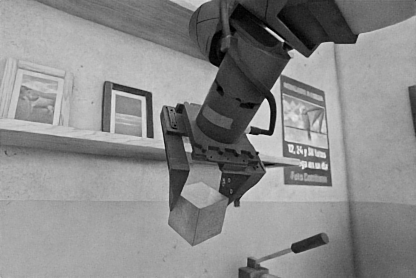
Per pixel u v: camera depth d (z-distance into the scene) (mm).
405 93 1173
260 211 967
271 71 225
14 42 616
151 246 720
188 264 771
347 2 174
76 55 690
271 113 275
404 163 1141
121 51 764
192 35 290
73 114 663
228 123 259
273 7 193
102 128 651
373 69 1295
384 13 180
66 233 611
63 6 667
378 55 1285
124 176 709
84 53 703
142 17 706
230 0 236
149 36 793
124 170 712
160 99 810
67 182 630
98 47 727
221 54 268
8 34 613
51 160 618
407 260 1110
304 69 1280
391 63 1235
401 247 1123
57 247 596
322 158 1240
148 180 745
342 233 1239
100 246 648
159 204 752
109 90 700
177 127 297
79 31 704
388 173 1183
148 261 708
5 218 554
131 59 778
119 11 683
